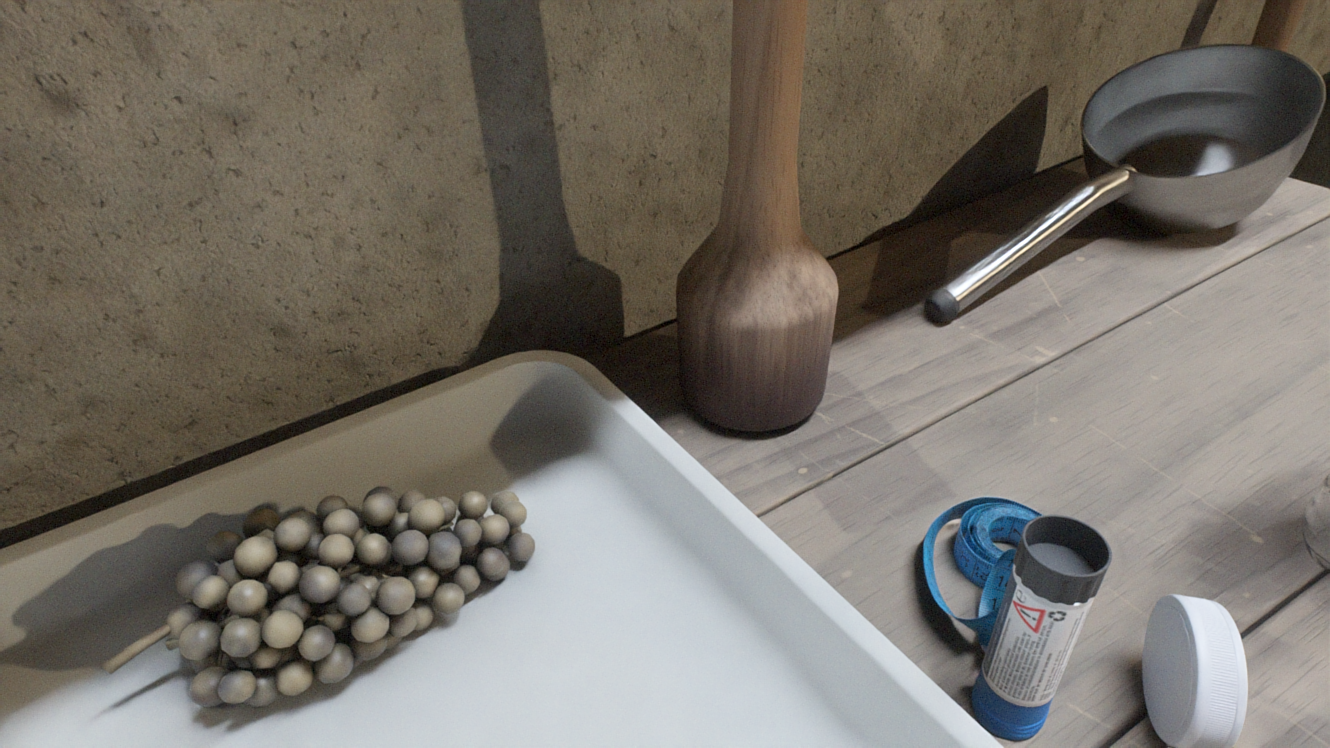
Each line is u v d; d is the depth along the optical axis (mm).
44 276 362
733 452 459
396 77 397
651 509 416
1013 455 453
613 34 446
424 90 407
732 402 449
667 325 573
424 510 362
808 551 406
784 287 417
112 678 361
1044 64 656
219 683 324
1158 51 731
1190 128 657
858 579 393
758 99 376
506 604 382
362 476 431
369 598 333
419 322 467
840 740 330
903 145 614
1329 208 643
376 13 380
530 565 398
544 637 368
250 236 397
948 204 678
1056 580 279
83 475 411
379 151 410
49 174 346
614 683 351
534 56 428
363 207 419
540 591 387
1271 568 395
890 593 387
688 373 461
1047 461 449
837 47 534
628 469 428
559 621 374
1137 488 434
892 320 550
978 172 679
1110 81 631
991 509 399
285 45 367
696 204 534
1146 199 586
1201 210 578
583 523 417
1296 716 342
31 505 406
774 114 380
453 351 489
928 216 672
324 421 466
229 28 353
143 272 381
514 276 486
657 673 354
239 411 437
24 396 381
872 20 539
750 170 396
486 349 500
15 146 337
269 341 427
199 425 429
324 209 409
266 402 442
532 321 508
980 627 351
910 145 618
